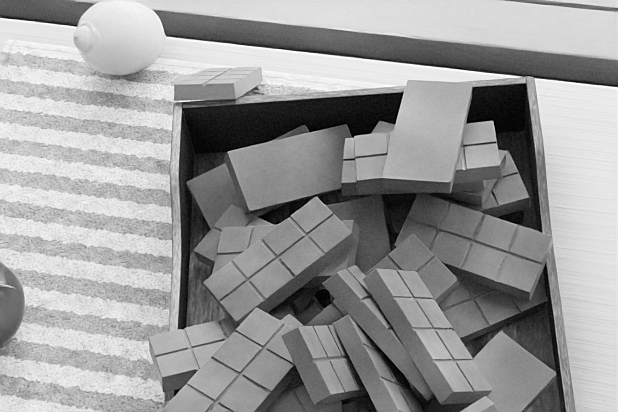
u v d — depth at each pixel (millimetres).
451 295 979
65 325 1035
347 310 909
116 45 1120
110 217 1088
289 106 1064
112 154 1125
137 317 1033
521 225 1041
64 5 1329
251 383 877
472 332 968
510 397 917
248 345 896
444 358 898
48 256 1072
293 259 965
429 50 1263
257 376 881
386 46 1272
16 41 1207
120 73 1145
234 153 1032
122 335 1025
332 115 1074
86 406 994
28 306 1048
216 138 1094
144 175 1109
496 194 1015
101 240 1076
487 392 909
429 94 1018
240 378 879
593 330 996
